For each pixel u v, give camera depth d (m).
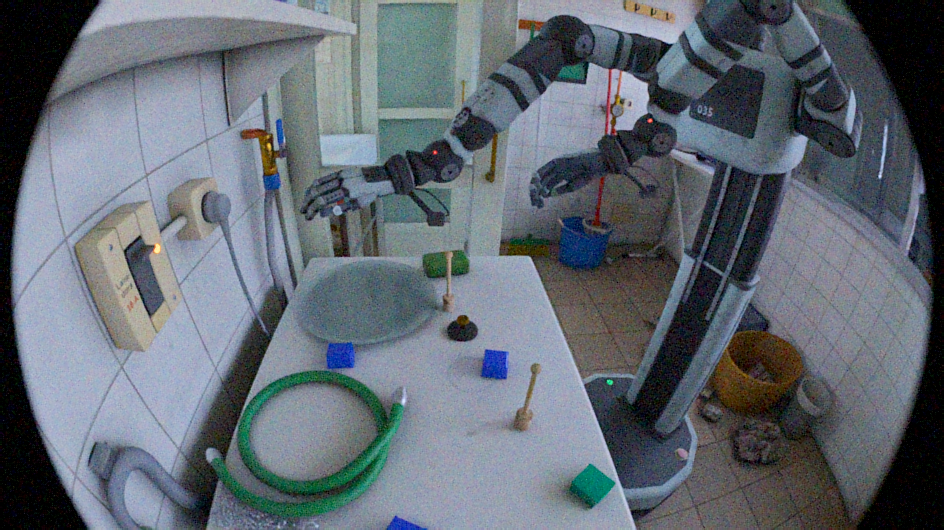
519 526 0.332
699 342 0.892
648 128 0.486
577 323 1.954
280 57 0.459
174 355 0.373
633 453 1.029
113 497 0.170
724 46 0.337
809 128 0.412
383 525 0.324
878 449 0.710
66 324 0.186
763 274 1.714
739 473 1.143
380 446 0.377
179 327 0.390
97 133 0.214
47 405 0.133
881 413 0.770
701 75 0.392
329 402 0.453
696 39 0.359
